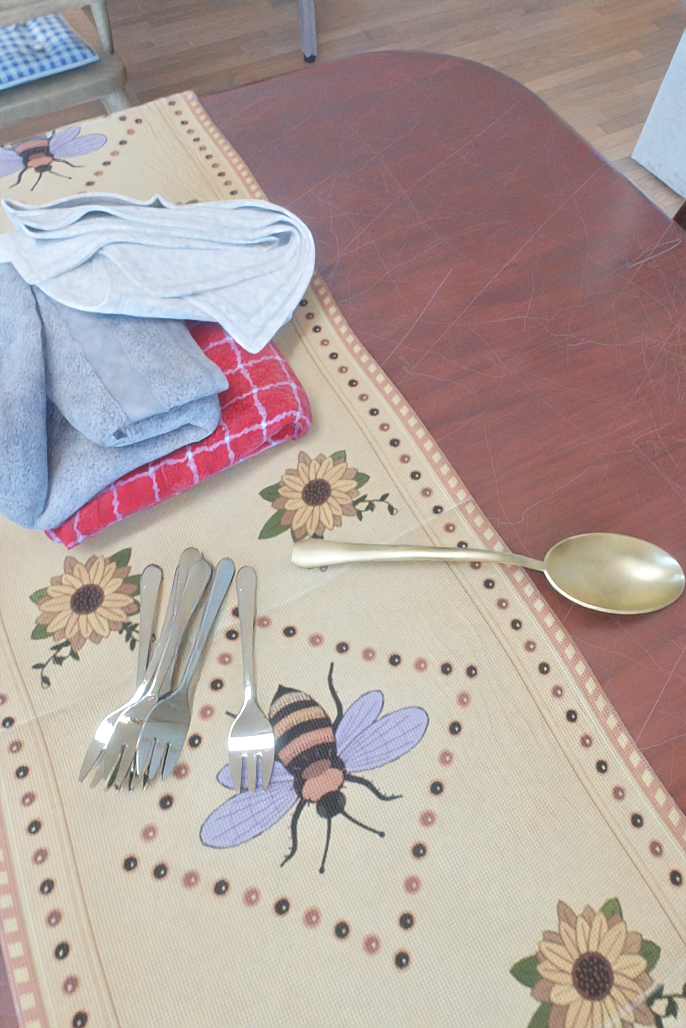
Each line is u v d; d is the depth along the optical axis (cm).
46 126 180.9
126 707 32.9
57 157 55.5
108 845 30.7
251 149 56.5
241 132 57.7
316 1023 27.6
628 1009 27.9
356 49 201.5
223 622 36.1
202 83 191.7
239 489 40.1
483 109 59.8
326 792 32.0
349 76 62.1
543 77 195.4
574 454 41.7
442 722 33.6
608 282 49.2
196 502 39.6
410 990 28.2
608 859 30.6
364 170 55.2
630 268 49.9
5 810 31.3
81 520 35.8
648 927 29.4
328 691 34.3
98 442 34.3
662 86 157.7
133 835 31.0
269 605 36.6
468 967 28.6
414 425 42.4
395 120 58.8
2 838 30.7
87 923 29.2
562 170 55.6
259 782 32.2
